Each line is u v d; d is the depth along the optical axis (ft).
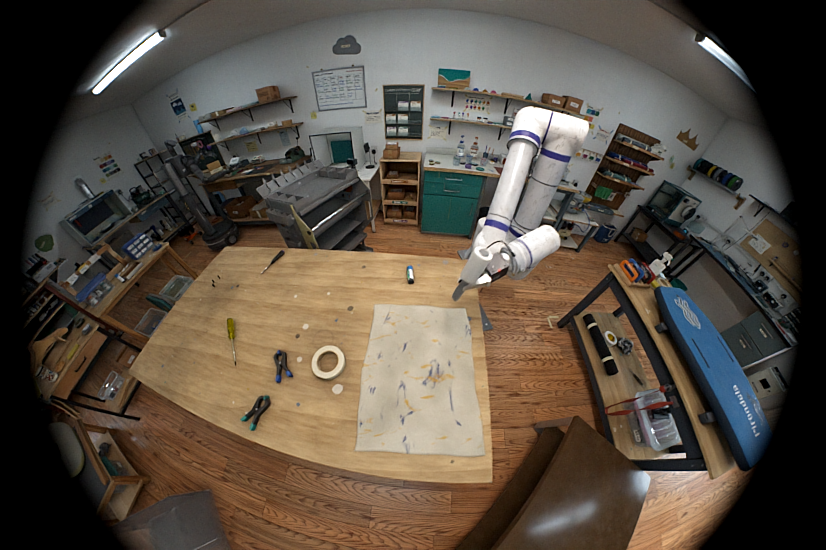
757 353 2.210
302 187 4.445
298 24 3.881
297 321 2.410
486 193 8.478
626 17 1.798
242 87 5.263
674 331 2.130
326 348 2.113
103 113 3.516
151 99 4.708
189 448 2.902
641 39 2.238
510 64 4.574
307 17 3.573
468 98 5.650
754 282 2.783
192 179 8.381
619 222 8.164
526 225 2.895
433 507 2.785
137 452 2.436
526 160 2.047
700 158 4.355
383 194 7.750
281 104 5.966
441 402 1.835
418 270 3.045
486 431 1.637
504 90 5.246
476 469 1.417
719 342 1.805
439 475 1.397
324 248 5.152
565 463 2.202
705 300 4.859
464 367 2.074
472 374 2.020
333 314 2.502
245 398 1.723
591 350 4.104
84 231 3.951
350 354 2.158
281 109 6.119
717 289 4.370
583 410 3.811
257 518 2.333
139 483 1.888
